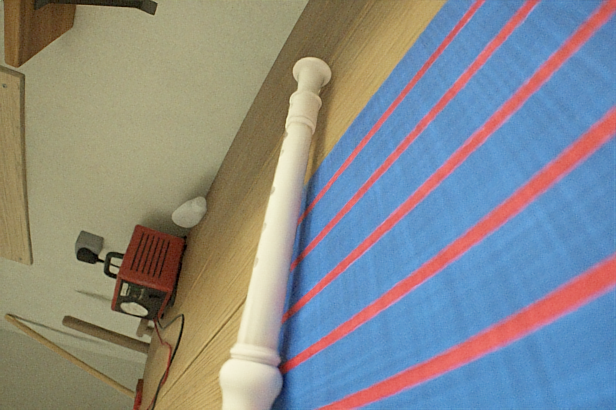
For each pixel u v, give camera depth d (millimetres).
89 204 825
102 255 974
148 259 733
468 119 118
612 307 61
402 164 146
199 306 440
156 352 739
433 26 159
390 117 168
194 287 524
